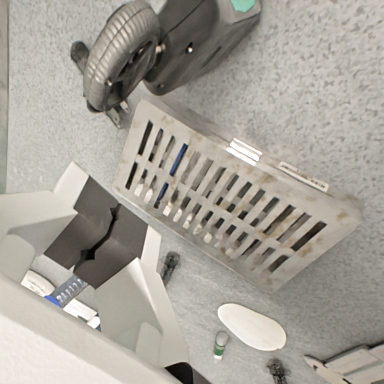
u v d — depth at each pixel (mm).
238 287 382
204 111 300
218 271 385
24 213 58
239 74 274
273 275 314
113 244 73
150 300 69
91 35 323
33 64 375
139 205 354
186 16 181
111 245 74
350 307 328
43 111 401
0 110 438
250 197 285
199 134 279
